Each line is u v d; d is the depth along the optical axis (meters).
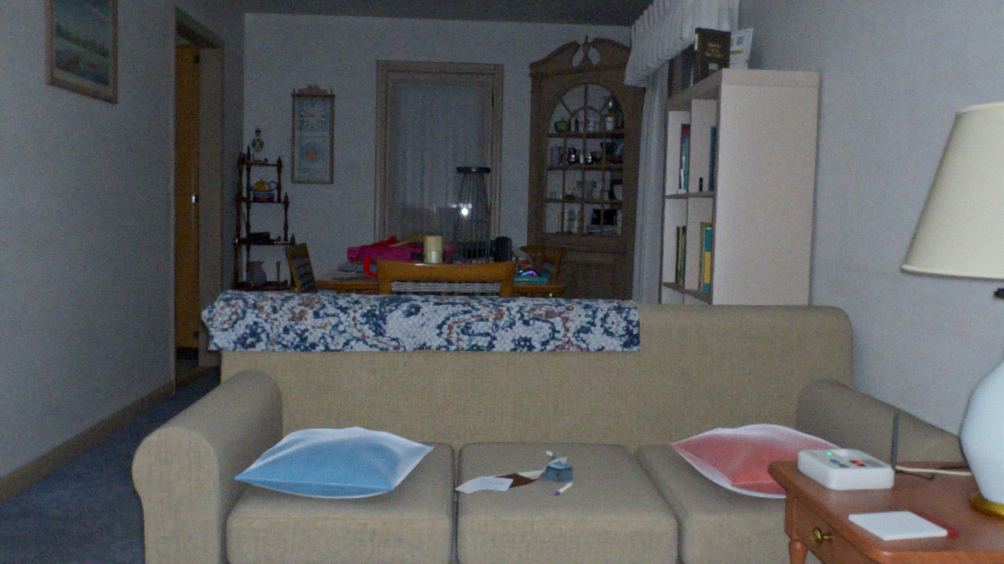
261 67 6.228
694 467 2.166
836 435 2.213
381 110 6.279
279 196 6.247
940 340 2.140
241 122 6.185
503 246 4.592
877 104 2.497
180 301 5.804
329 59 6.249
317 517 1.782
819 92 2.913
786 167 2.896
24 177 3.136
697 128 3.265
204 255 5.674
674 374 2.483
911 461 1.742
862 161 2.586
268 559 1.773
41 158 3.260
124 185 4.073
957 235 1.351
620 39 6.345
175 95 4.716
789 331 2.504
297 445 1.912
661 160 4.941
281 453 1.886
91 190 3.711
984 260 1.303
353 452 1.875
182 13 4.793
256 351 2.420
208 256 5.676
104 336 3.882
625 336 2.471
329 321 2.430
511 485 1.984
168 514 1.765
